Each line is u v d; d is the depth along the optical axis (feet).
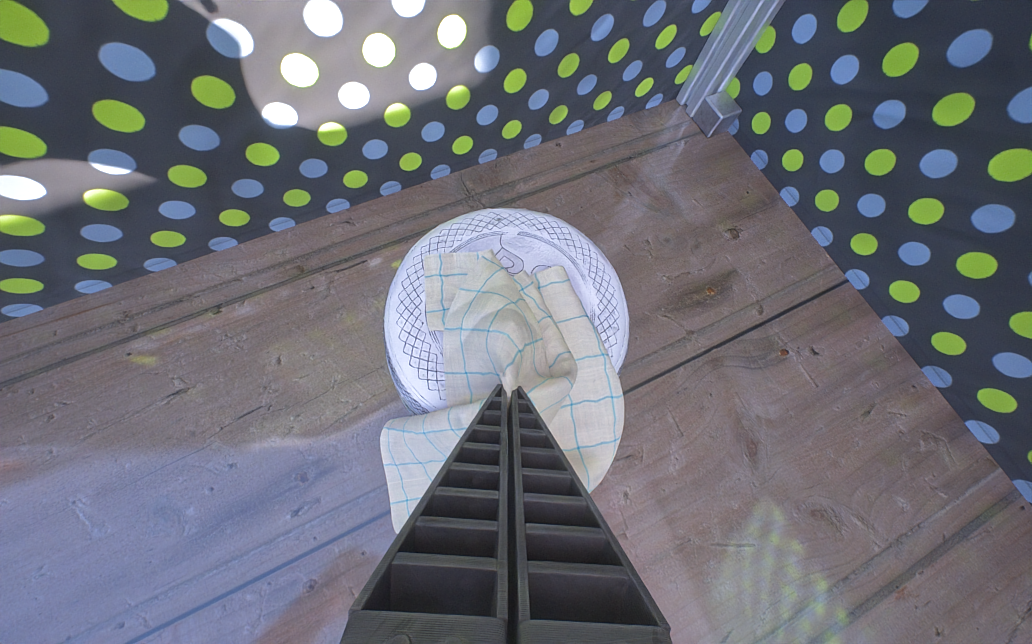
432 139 1.010
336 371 0.938
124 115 0.660
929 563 0.871
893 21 0.821
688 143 1.261
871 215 1.001
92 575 0.770
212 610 0.762
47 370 0.898
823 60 0.965
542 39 0.887
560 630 0.240
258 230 1.026
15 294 0.876
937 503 0.917
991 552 0.887
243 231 1.006
